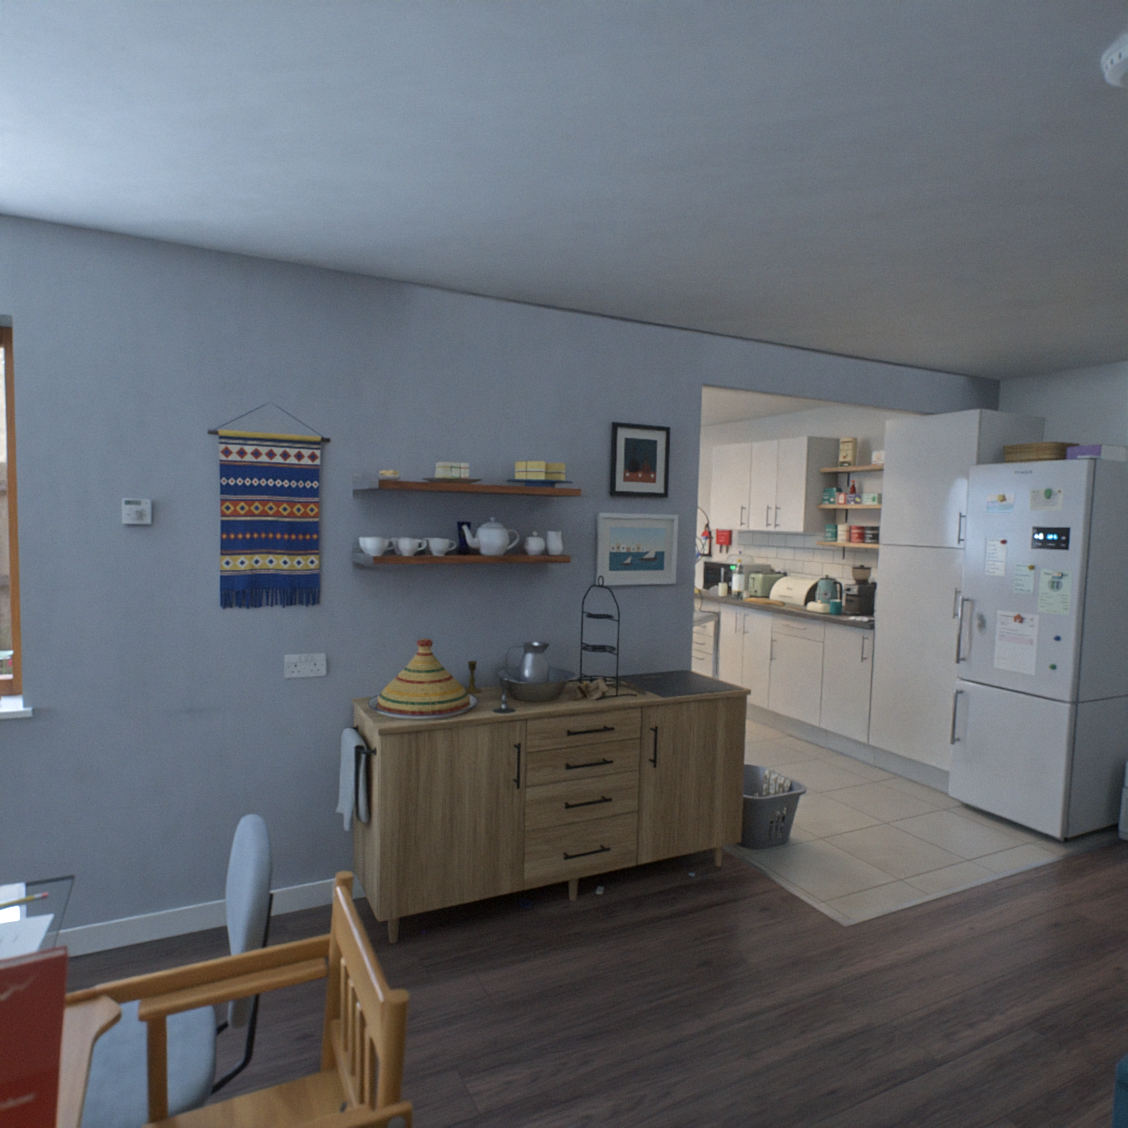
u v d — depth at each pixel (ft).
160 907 8.664
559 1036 7.198
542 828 9.272
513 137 5.739
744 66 4.768
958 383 14.192
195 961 8.238
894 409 13.666
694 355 11.436
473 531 10.043
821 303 9.875
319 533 9.150
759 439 20.916
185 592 8.537
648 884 10.232
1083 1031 7.461
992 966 8.526
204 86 5.151
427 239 7.927
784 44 4.539
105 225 7.762
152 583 8.381
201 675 8.676
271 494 8.844
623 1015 7.525
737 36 4.475
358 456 9.291
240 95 5.252
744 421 21.468
